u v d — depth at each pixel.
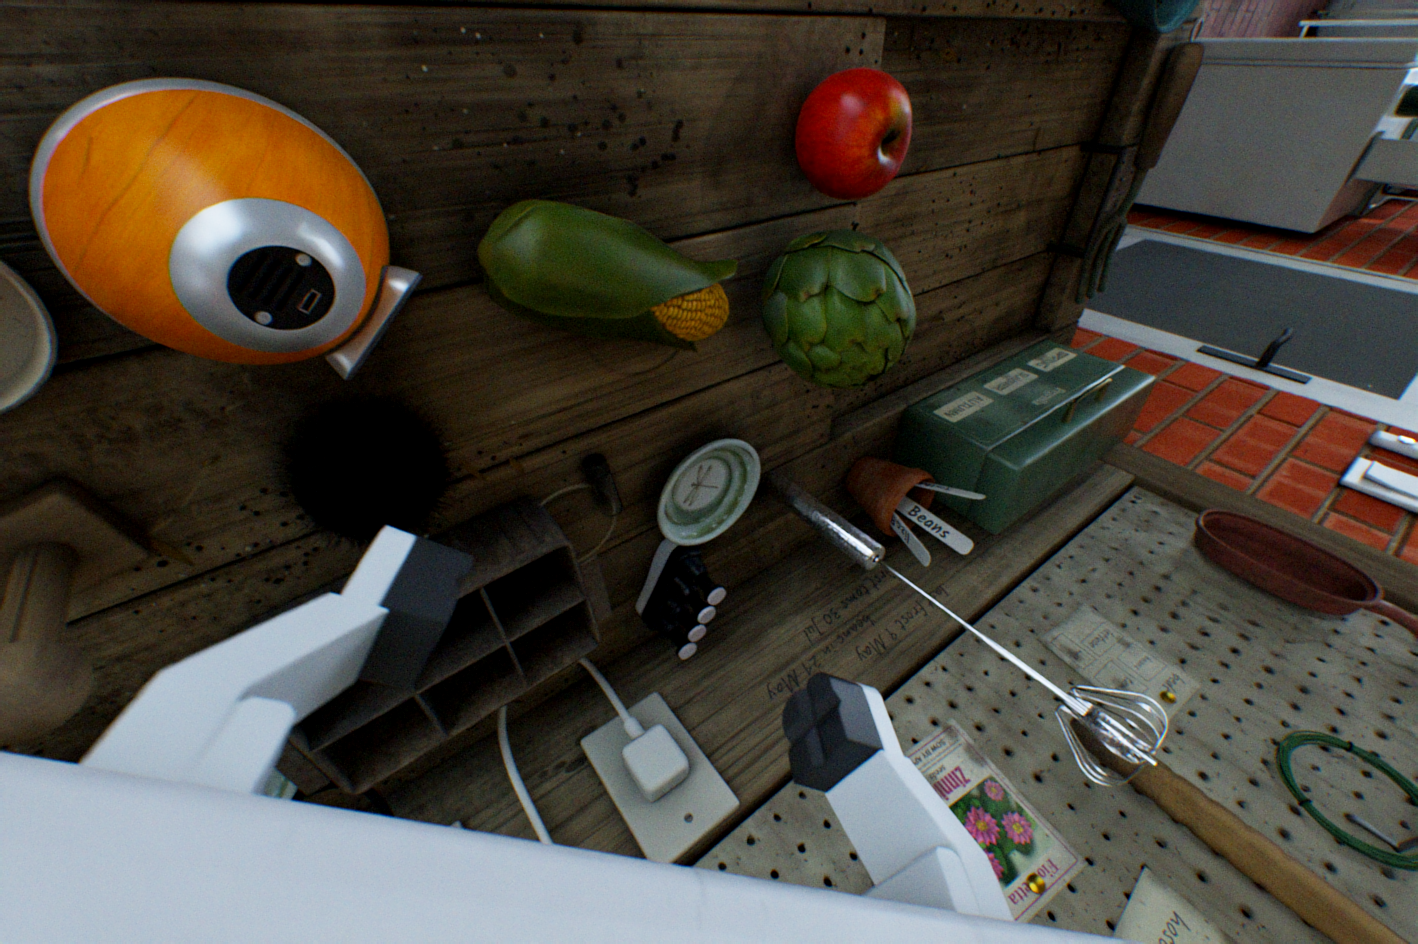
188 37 0.191
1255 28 2.739
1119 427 0.667
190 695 0.061
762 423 0.474
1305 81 1.583
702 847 0.400
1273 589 0.565
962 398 0.623
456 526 0.344
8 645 0.173
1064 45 0.526
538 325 0.314
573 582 0.371
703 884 0.067
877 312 0.335
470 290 0.284
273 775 0.330
